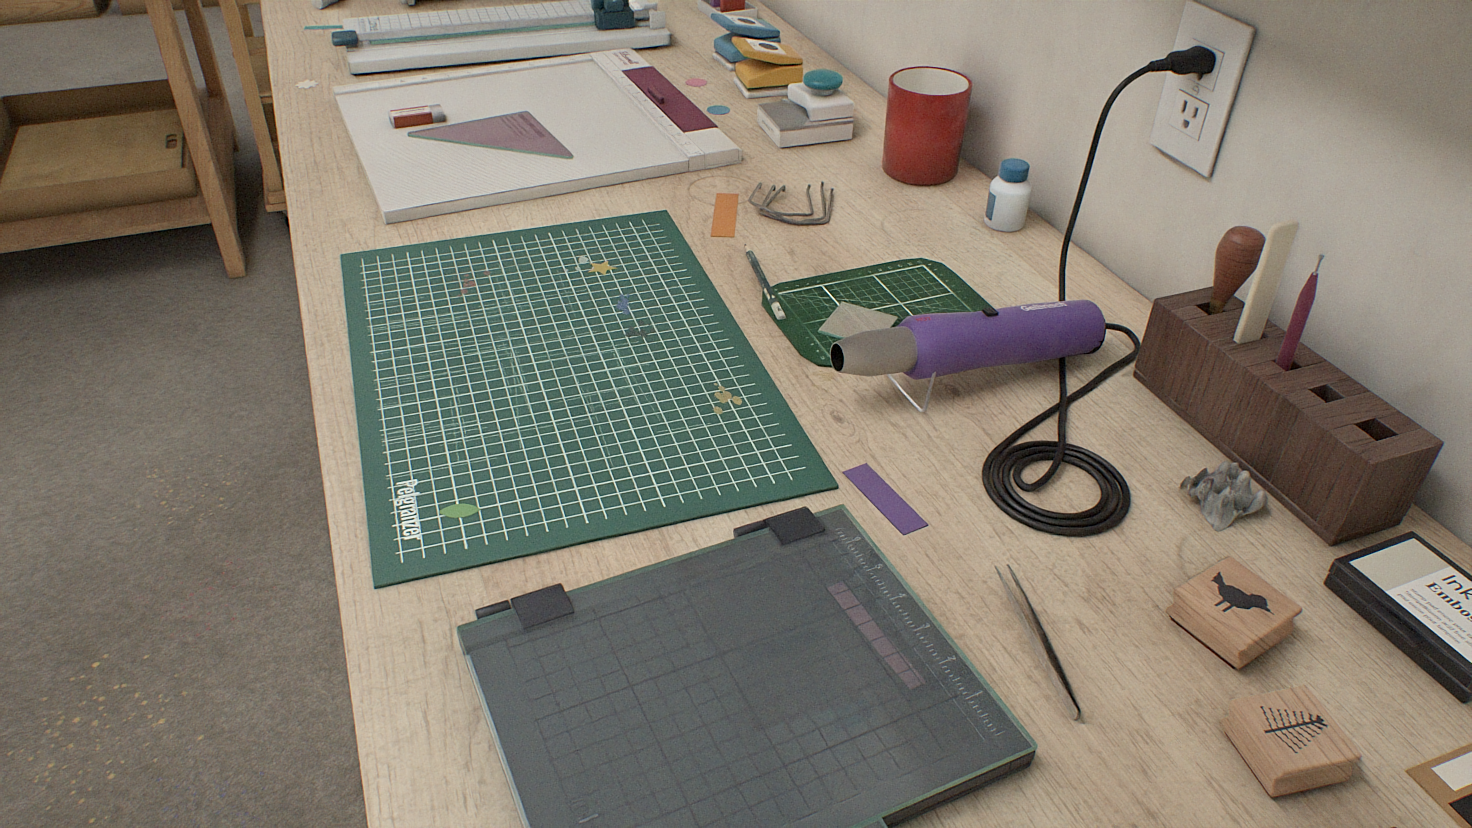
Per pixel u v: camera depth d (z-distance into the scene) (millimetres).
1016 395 810
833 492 719
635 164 1088
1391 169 690
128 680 1568
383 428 760
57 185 2324
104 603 1684
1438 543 690
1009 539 686
